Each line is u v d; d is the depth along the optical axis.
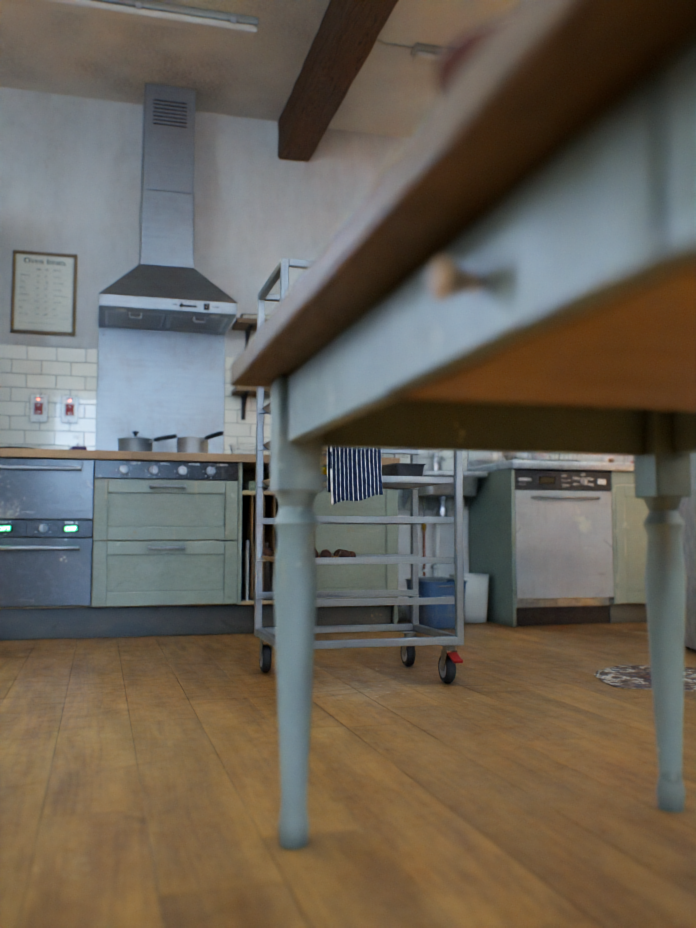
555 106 0.540
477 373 0.827
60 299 4.880
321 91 4.481
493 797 1.699
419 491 5.146
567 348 0.715
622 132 0.521
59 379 4.844
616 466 5.025
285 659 1.436
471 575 5.007
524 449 1.602
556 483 4.949
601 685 2.959
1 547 4.107
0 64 4.657
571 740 2.169
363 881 1.287
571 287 0.574
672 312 0.599
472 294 0.729
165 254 4.793
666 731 1.619
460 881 1.287
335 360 1.162
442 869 1.333
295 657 1.434
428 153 0.626
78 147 4.979
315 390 1.267
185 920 1.156
